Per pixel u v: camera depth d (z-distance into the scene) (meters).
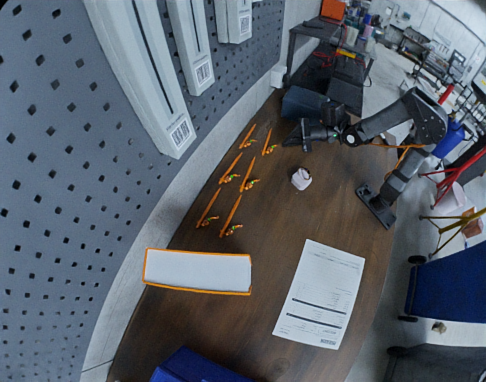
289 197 0.584
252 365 0.370
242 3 0.213
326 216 0.558
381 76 2.837
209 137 0.507
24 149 0.082
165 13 0.170
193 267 0.260
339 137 0.525
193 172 0.508
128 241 0.317
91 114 0.156
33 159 0.105
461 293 0.592
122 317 0.370
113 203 0.252
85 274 0.216
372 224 0.546
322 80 0.998
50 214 0.138
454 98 3.338
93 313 0.239
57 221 0.151
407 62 3.892
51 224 0.142
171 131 0.253
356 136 0.456
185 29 0.187
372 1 3.128
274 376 0.354
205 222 0.525
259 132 0.702
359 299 0.446
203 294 0.456
